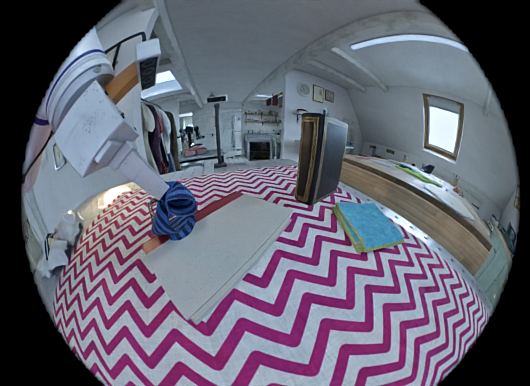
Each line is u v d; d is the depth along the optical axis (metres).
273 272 0.155
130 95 0.315
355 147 2.892
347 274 0.145
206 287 0.107
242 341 0.079
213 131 4.291
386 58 0.581
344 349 0.063
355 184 0.567
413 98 0.940
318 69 1.457
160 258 0.126
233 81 2.131
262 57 1.234
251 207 0.242
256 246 0.162
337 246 0.192
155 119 0.685
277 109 4.858
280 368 0.055
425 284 0.091
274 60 1.323
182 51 0.731
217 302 0.111
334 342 0.073
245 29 0.603
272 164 0.633
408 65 0.456
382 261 0.153
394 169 0.541
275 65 1.488
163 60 0.736
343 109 2.250
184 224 0.177
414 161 1.739
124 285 0.091
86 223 0.156
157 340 0.054
